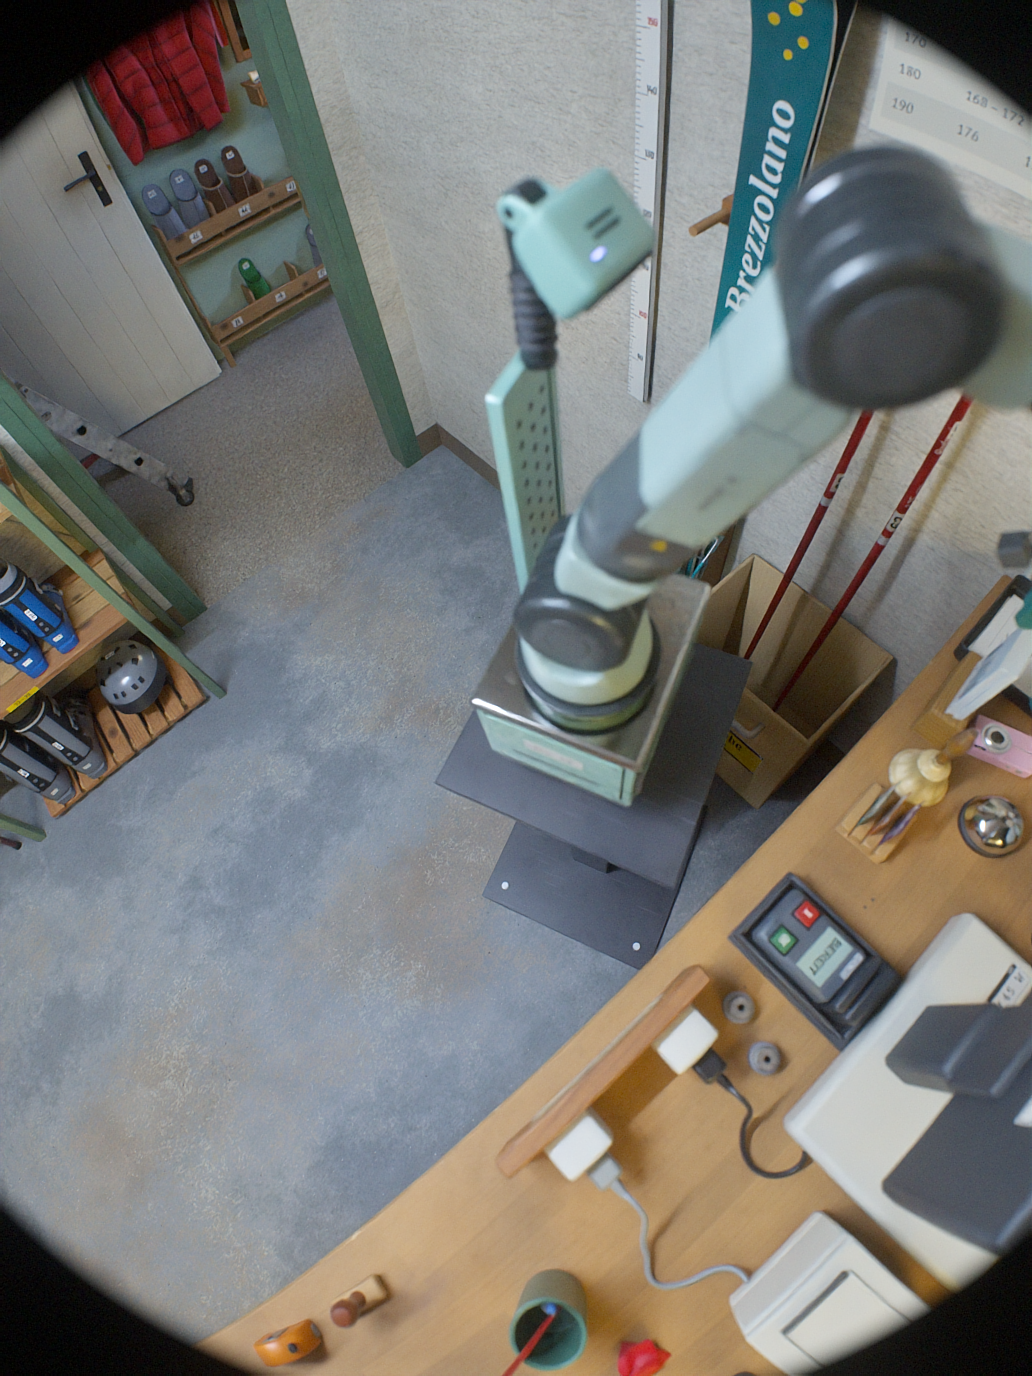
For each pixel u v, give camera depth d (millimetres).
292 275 2906
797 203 291
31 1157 1515
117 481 2682
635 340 1300
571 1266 649
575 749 727
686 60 831
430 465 2524
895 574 1202
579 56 953
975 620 963
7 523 1616
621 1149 702
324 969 1713
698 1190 674
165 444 2756
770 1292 560
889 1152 626
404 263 1858
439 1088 1557
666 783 919
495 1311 632
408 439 2432
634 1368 582
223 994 1701
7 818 1814
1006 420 843
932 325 265
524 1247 662
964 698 786
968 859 807
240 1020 1667
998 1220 338
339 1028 1641
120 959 1764
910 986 707
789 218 297
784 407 337
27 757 1798
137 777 2026
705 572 1686
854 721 1611
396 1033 1625
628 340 1360
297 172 1586
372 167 1633
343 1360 610
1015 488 897
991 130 602
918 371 290
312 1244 1407
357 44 1311
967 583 1078
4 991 1739
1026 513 907
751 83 708
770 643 1630
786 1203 657
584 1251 655
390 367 2160
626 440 1605
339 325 3021
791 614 1487
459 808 1885
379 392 2212
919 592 1181
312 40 1320
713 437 367
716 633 1676
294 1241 1411
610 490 477
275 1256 1396
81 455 2750
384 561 2328
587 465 1826
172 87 1962
